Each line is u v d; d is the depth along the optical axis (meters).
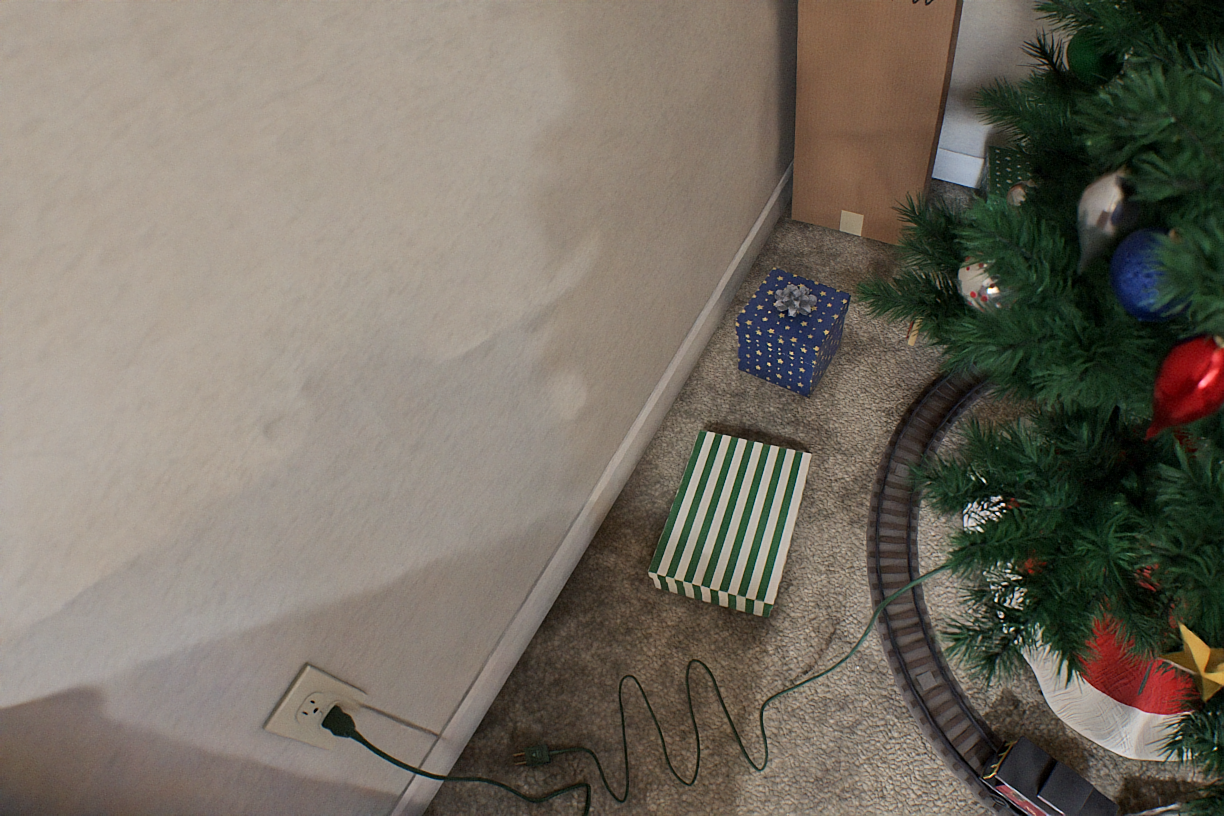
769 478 0.946
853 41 1.019
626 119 0.713
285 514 0.452
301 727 0.516
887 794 0.712
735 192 1.124
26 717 0.285
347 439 0.491
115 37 0.246
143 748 0.370
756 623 0.884
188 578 0.384
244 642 0.443
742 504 0.927
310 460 0.462
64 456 0.288
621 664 0.876
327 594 0.517
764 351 1.086
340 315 0.447
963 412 1.040
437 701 0.740
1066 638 0.430
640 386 1.006
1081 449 0.532
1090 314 0.440
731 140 1.029
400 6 0.394
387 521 0.565
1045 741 0.707
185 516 0.372
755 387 1.137
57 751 0.307
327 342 0.444
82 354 0.285
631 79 0.693
